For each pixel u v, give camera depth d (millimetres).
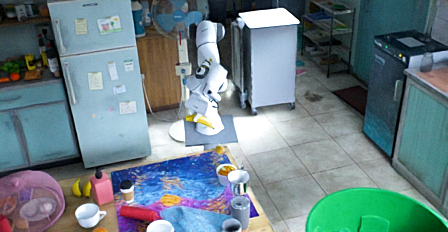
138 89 3515
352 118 4303
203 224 2070
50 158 3742
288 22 4071
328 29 4923
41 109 3531
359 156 3785
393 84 3452
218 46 5996
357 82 4933
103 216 2131
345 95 4676
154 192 2330
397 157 3524
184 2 3529
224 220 2127
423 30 3848
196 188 2342
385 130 3660
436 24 3681
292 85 4363
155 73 4374
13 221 2050
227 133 3009
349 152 3839
